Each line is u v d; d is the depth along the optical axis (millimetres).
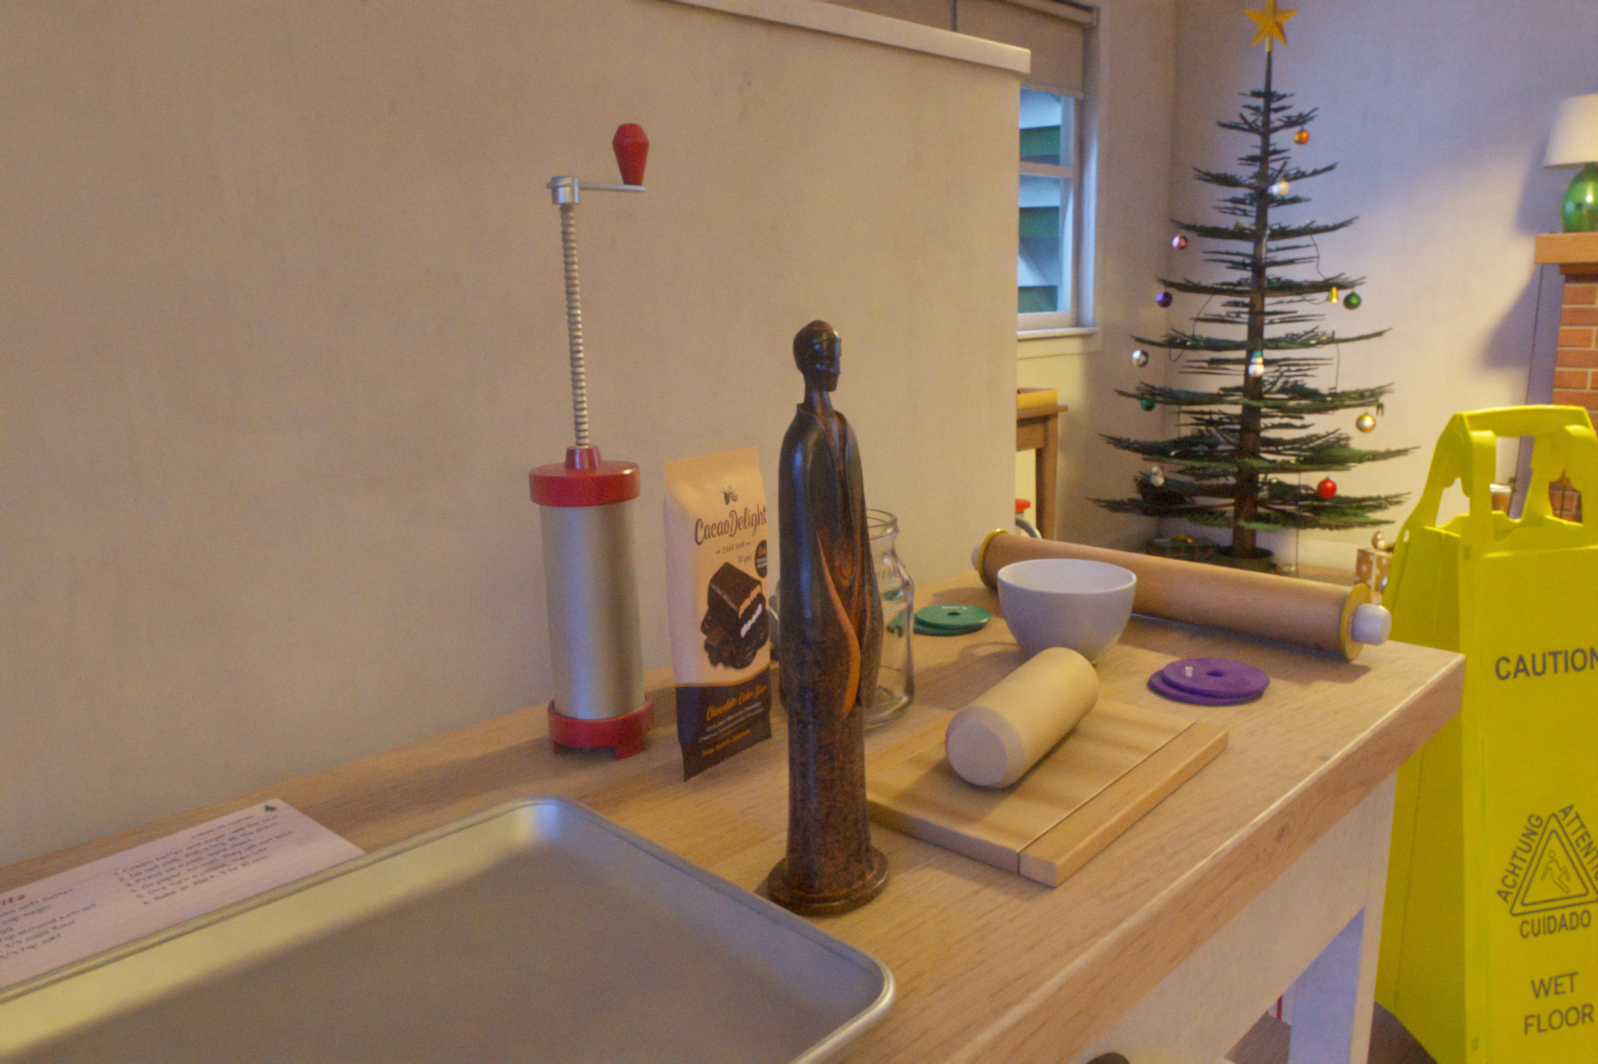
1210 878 510
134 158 567
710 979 428
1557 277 3699
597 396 785
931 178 1003
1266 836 552
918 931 459
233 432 619
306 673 666
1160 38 4424
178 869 523
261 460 632
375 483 681
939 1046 388
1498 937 1376
